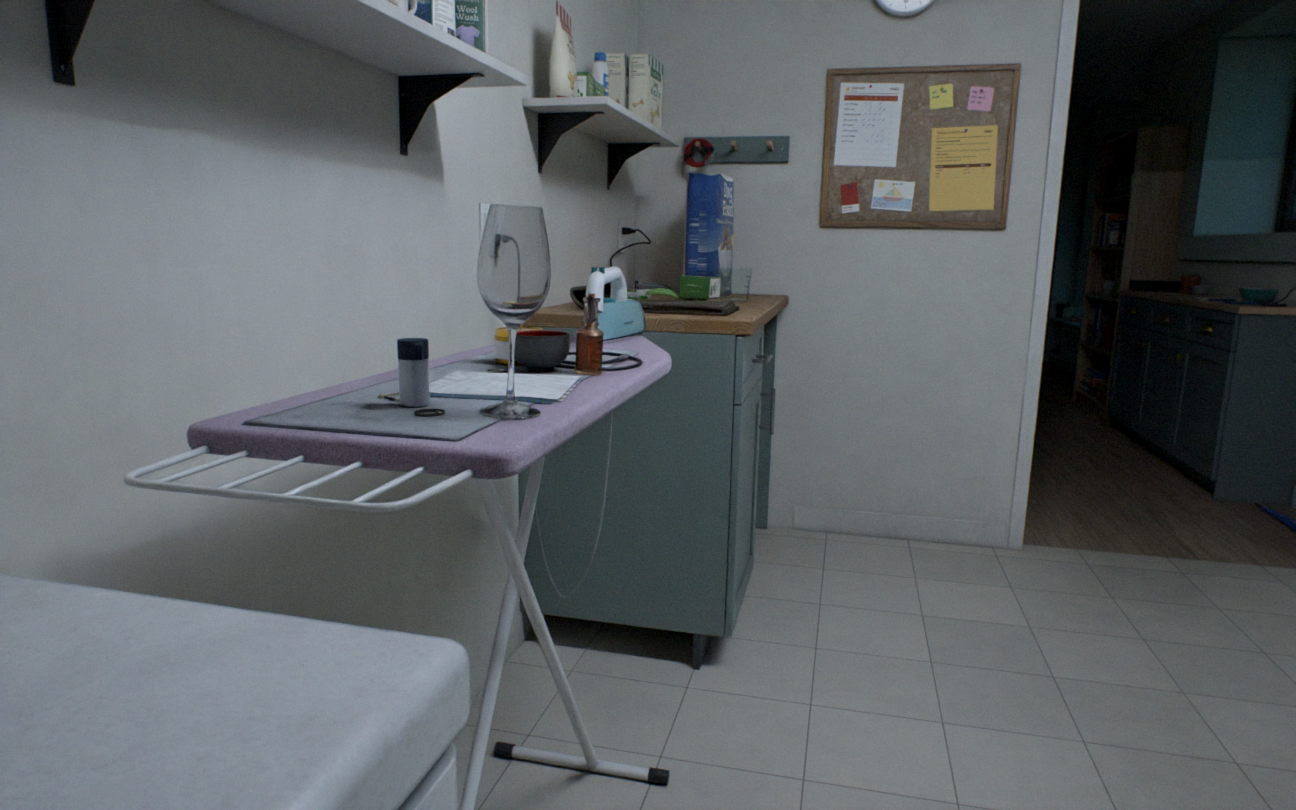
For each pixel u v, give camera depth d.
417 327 1.649
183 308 1.061
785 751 1.837
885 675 2.174
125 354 0.978
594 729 1.911
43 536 0.889
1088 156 8.093
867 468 3.200
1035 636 2.405
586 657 2.248
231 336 1.148
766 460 3.252
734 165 3.123
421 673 0.441
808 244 3.108
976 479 3.108
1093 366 6.208
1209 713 2.008
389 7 1.117
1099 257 6.070
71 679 0.424
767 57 3.028
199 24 1.057
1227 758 1.828
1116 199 5.615
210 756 0.363
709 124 3.119
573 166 2.498
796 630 2.427
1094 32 5.318
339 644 0.468
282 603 1.290
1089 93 7.338
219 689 0.418
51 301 0.882
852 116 2.985
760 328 2.379
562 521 2.209
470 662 1.990
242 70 1.136
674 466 2.107
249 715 0.395
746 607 2.579
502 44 1.953
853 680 2.147
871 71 2.937
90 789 0.339
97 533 0.955
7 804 0.329
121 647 0.458
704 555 2.129
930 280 3.026
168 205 1.027
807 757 1.816
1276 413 3.652
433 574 1.778
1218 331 3.812
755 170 3.108
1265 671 2.216
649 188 3.216
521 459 0.815
